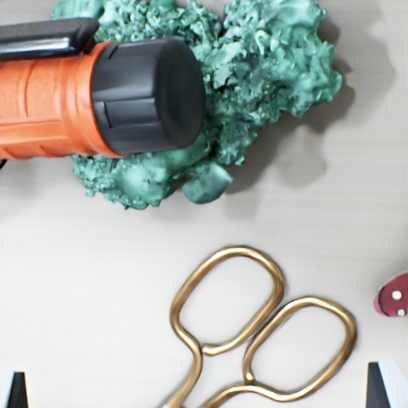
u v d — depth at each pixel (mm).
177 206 414
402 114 383
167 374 450
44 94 340
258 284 424
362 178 396
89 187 377
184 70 339
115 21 372
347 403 442
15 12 390
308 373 438
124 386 457
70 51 329
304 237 411
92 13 371
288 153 397
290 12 348
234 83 359
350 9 369
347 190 399
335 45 376
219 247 419
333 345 430
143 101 324
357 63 377
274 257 417
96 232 426
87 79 331
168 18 372
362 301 419
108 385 458
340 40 375
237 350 439
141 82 323
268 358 438
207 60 363
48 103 339
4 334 456
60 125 339
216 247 420
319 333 429
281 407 448
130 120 328
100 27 371
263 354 438
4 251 437
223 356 442
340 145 392
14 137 349
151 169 365
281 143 395
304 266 417
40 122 343
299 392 438
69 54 330
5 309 450
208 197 369
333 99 385
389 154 390
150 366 450
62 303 444
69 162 414
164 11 374
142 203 376
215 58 362
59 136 342
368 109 384
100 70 331
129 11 372
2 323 453
